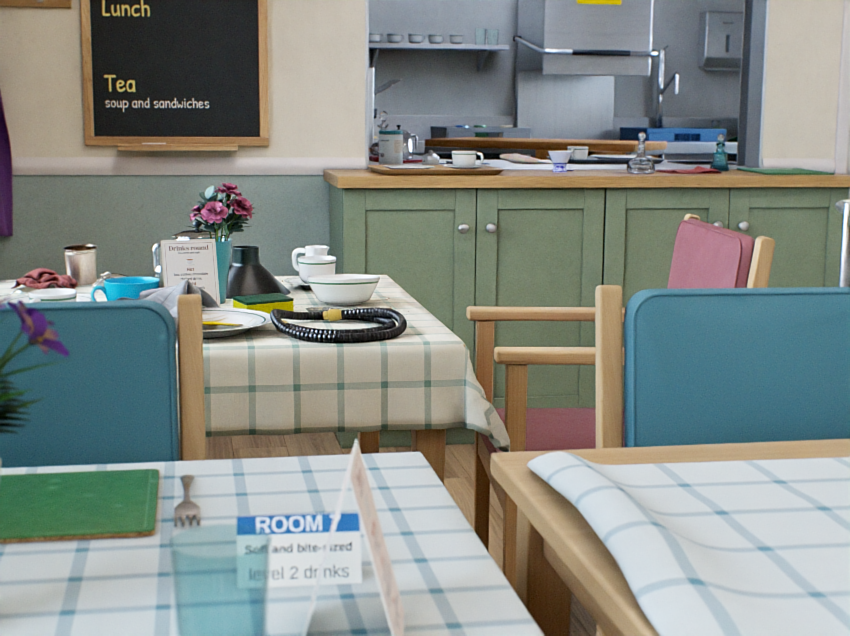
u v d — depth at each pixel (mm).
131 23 4390
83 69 4378
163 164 4482
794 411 1792
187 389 1672
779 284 4516
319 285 2604
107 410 1619
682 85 8305
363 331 2270
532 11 7609
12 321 1599
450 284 4307
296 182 4591
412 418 2242
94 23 4369
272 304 2502
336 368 2212
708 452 1559
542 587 1504
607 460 1520
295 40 4509
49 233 4469
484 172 4281
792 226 4489
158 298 2384
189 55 4441
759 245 2488
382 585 949
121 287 2449
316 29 4516
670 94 8301
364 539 1222
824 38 4851
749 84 4950
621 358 1799
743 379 1783
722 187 4413
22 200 4436
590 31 7421
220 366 2176
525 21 7771
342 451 4359
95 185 4470
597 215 4350
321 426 2218
